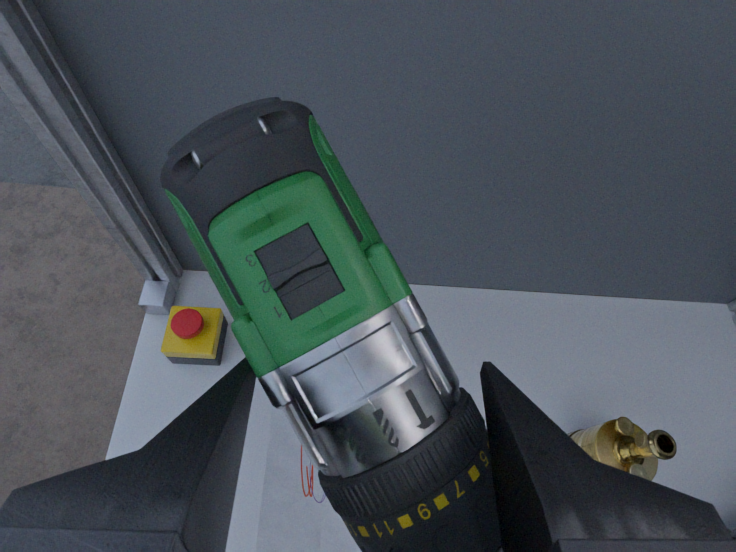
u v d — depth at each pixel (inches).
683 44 14.06
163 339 23.38
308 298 4.82
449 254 25.62
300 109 5.43
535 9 13.20
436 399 5.05
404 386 4.90
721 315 30.30
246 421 5.17
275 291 4.80
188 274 27.56
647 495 3.74
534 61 14.73
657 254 25.25
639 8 13.10
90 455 48.41
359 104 16.40
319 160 5.27
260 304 4.77
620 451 20.96
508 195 20.88
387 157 18.80
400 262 26.51
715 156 18.38
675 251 24.94
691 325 29.67
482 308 28.61
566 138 17.69
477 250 25.19
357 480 4.87
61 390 51.20
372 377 4.73
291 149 5.06
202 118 17.08
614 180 19.82
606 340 28.47
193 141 5.12
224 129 5.06
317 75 15.34
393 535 4.84
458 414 5.17
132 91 16.00
